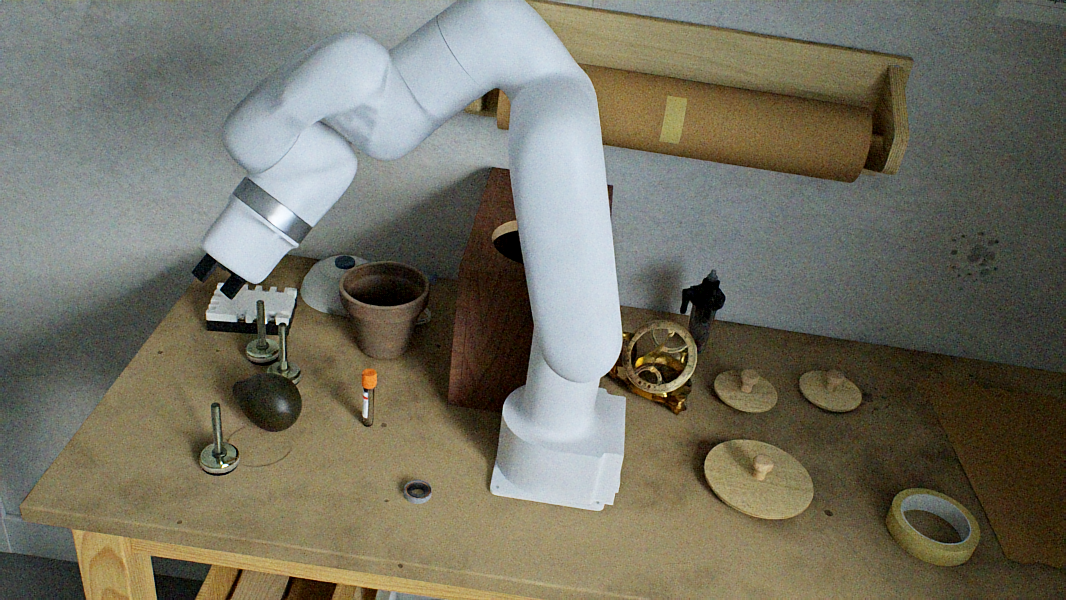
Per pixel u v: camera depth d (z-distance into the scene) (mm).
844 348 1418
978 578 1059
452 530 1015
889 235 1347
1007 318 1406
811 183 1314
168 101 1318
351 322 1233
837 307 1417
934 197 1311
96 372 1590
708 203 1341
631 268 1407
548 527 1037
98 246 1455
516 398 1095
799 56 1201
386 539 993
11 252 1473
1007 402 1351
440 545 996
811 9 1188
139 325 1531
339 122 839
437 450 1116
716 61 1212
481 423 1167
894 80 1184
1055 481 1219
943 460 1226
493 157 1327
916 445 1245
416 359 1257
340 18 1237
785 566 1036
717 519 1082
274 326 1251
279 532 982
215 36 1263
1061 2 1159
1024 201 1305
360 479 1060
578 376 889
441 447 1121
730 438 1206
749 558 1039
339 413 1147
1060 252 1342
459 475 1086
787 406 1279
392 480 1065
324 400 1163
